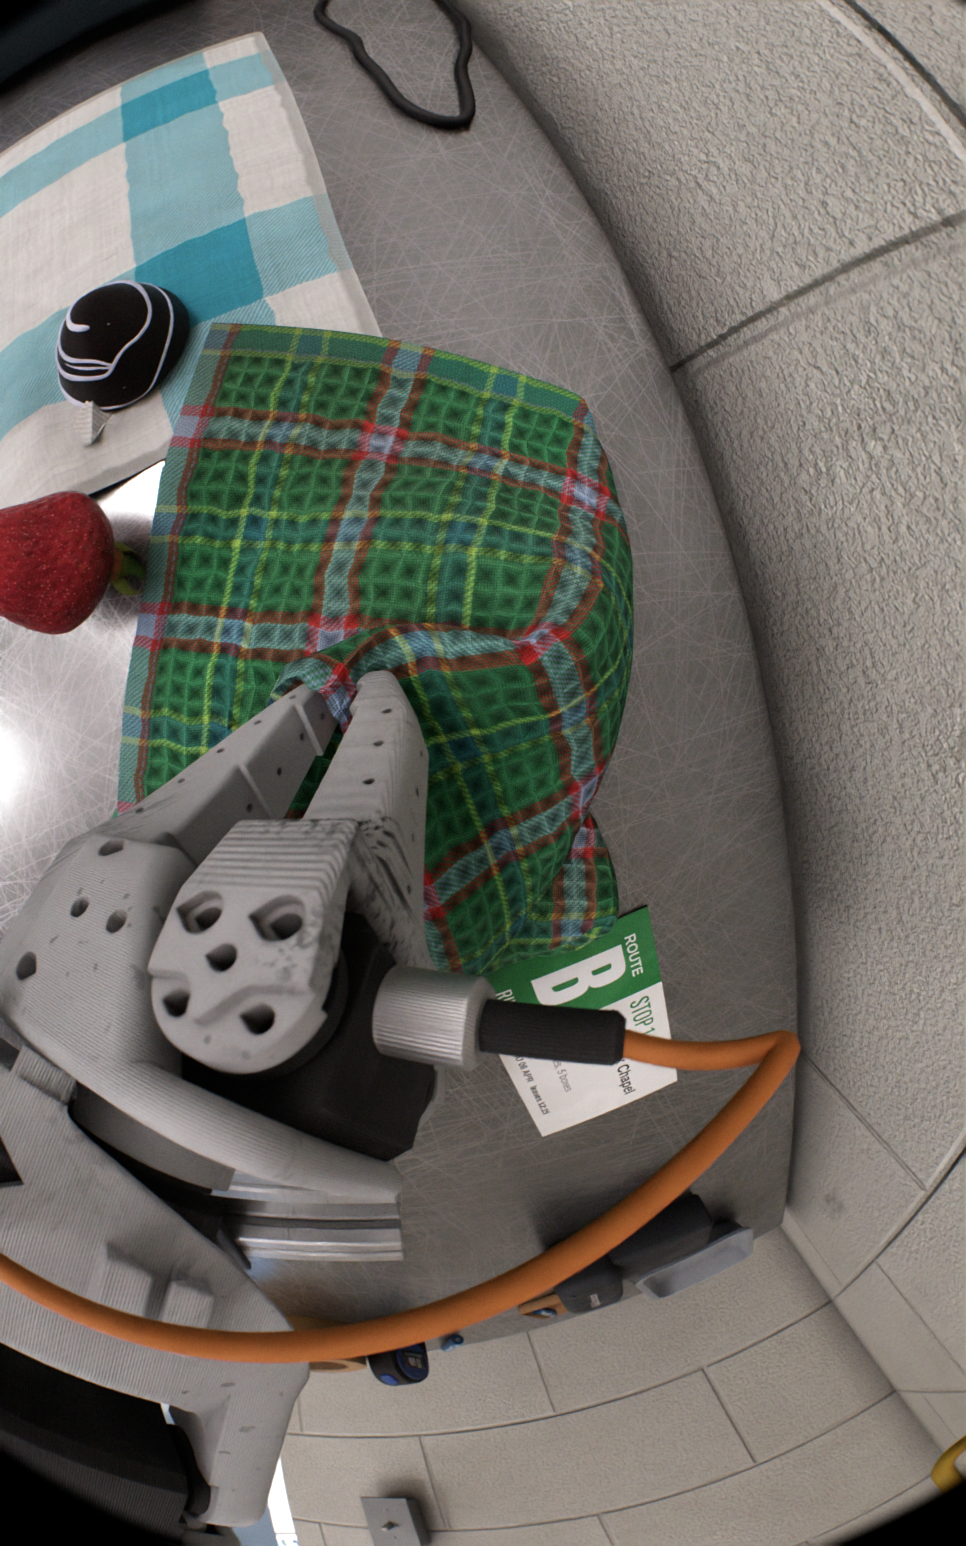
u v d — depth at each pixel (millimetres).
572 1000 204
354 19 66
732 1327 359
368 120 97
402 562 127
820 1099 284
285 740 104
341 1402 325
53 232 81
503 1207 248
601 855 170
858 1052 223
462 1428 283
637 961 206
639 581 166
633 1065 226
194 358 116
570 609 123
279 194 102
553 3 56
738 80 53
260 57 68
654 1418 254
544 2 57
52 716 134
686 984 219
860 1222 246
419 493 130
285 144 94
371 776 83
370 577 129
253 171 96
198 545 129
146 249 97
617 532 143
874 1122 216
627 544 146
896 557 121
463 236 122
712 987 224
